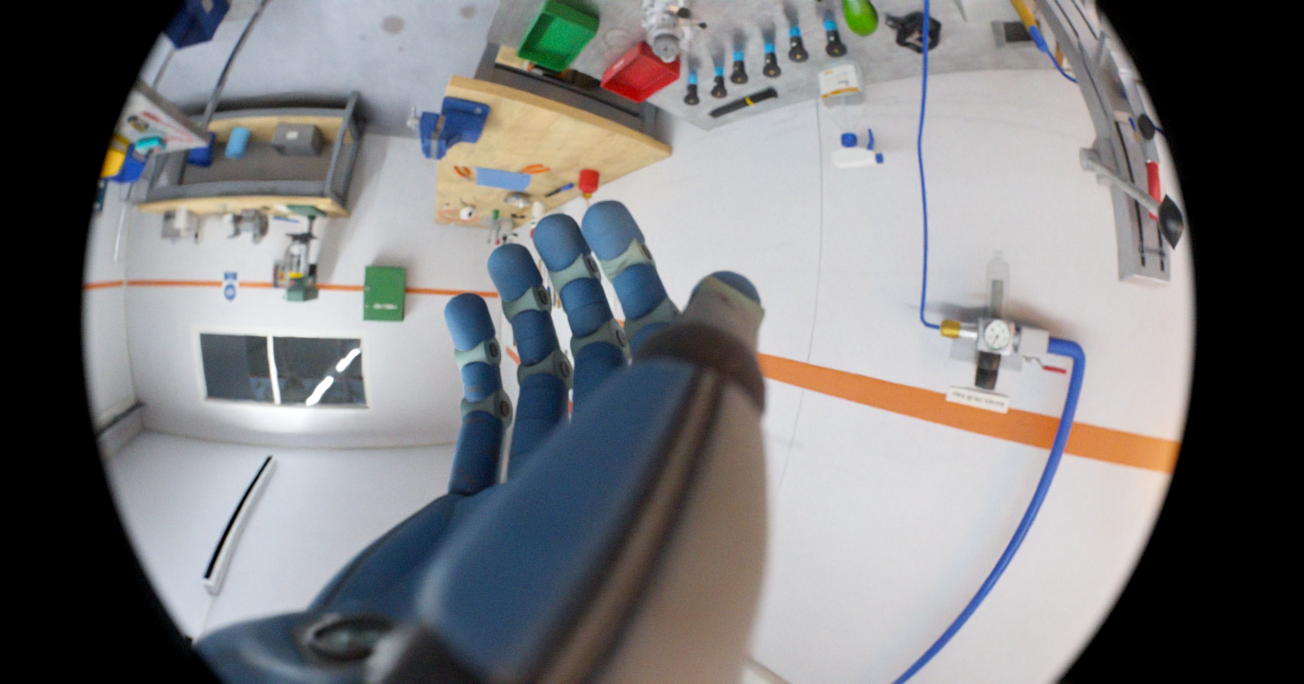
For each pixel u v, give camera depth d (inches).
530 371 3.36
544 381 3.17
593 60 21.02
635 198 43.79
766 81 21.10
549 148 36.77
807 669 16.53
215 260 41.27
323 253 70.31
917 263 16.44
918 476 15.07
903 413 16.79
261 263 55.17
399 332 90.18
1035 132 7.27
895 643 11.37
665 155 37.15
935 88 12.90
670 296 37.39
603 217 3.18
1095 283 5.21
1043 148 7.10
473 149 36.03
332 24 25.98
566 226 3.48
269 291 58.40
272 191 43.68
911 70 13.42
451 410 103.62
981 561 8.97
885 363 18.31
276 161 51.97
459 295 3.14
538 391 3.06
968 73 10.22
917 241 16.34
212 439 38.89
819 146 22.04
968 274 13.40
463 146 34.78
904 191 16.74
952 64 10.51
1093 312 5.43
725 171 30.65
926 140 14.64
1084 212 5.35
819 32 13.77
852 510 18.67
